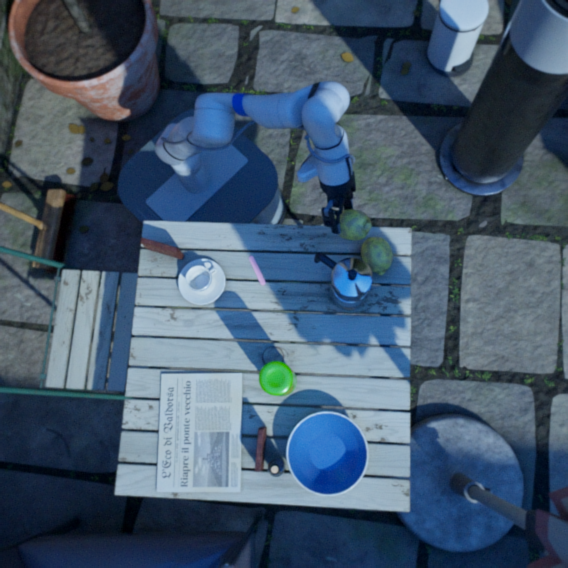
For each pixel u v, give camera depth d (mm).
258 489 1398
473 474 1980
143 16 2096
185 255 1528
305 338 1465
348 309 1455
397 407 1419
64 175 2378
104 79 1984
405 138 2327
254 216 1979
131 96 2214
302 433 1389
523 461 2056
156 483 1414
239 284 1503
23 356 2234
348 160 1227
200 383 1450
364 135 2340
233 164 2011
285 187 2315
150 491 1411
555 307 2159
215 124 1299
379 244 1432
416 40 2412
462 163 2169
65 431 2167
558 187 2251
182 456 1417
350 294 1311
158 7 2512
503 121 1792
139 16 2094
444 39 2198
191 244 1533
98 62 2063
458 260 2215
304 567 2026
